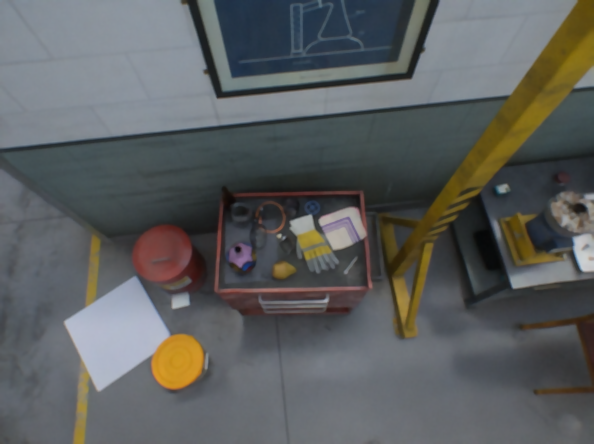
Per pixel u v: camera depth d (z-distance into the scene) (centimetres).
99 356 236.7
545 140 212.0
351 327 244.8
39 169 178.3
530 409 226.3
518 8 129.0
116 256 263.7
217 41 124.6
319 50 133.2
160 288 243.0
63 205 210.7
